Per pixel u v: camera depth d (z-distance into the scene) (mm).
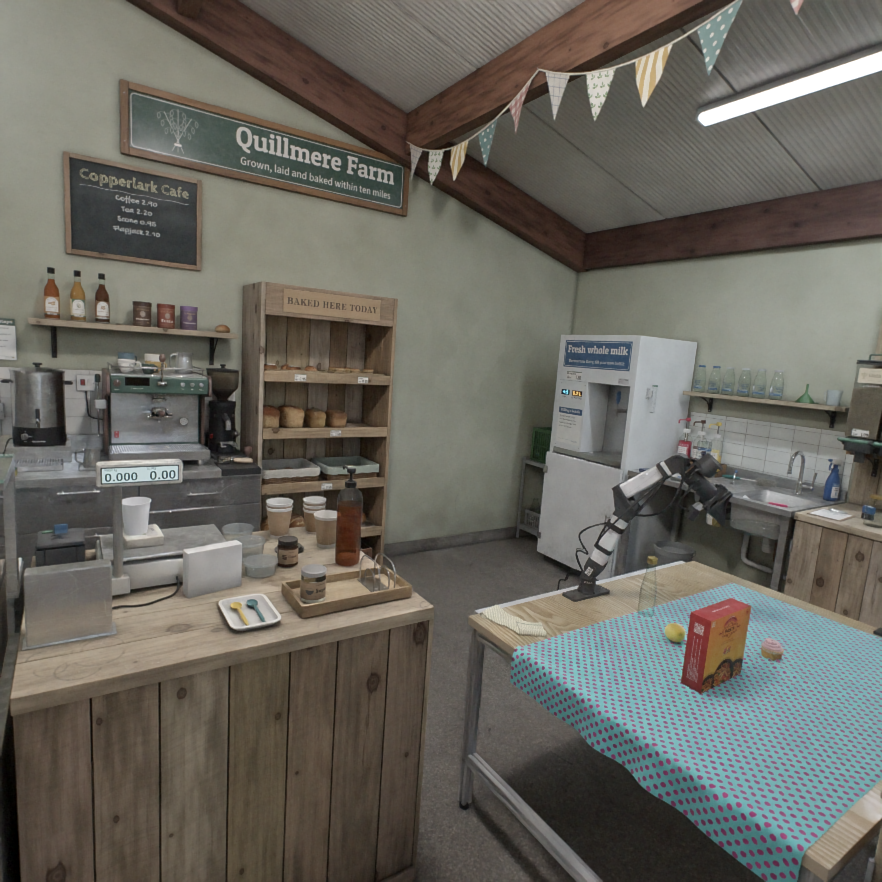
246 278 3535
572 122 3382
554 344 5025
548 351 5000
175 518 2930
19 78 2807
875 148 2875
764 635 1937
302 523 3653
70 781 1147
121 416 3042
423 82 3415
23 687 1082
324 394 3917
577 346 4206
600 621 1957
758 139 3060
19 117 2830
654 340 3817
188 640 1292
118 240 3130
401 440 4332
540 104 3301
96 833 1191
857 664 1782
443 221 4223
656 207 4082
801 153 3071
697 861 1863
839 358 3341
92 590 1263
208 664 1238
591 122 3330
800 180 3303
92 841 1189
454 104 3344
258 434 3316
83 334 3122
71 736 1134
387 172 3902
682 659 1736
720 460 3820
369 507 4030
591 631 1877
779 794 1201
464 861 1802
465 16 2790
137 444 3108
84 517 2706
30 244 2934
